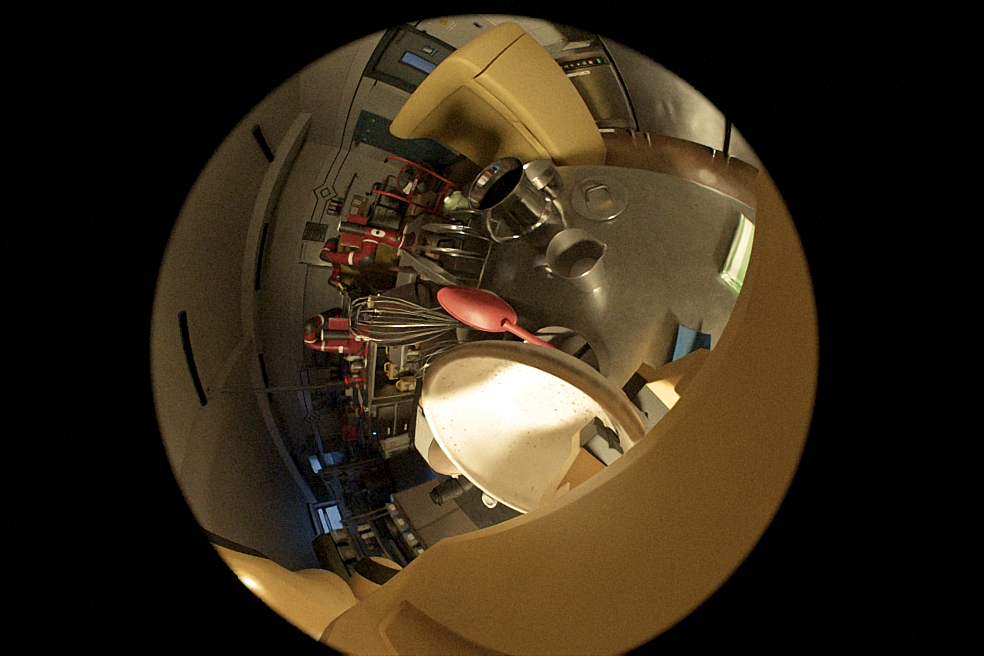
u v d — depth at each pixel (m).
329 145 1.618
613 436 0.064
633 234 0.261
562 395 0.105
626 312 0.292
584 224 0.330
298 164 1.427
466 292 0.211
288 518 1.515
